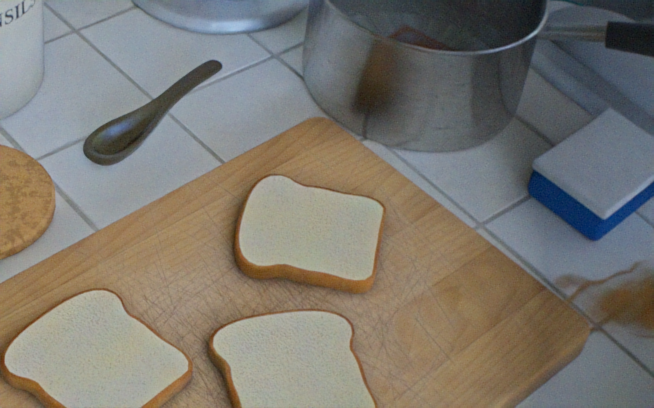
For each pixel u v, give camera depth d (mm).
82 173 801
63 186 793
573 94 856
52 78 865
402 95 785
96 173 801
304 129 800
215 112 842
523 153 818
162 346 668
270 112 842
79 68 872
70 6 922
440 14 905
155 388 650
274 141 792
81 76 866
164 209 751
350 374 656
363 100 804
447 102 783
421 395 658
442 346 680
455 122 796
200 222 743
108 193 789
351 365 660
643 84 845
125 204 782
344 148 788
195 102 849
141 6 914
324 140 793
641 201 772
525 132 832
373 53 775
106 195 787
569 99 857
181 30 903
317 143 791
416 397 657
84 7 921
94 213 777
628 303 727
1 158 795
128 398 645
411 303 701
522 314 696
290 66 878
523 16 836
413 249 729
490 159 813
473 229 741
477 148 820
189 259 723
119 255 725
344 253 714
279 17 902
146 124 823
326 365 660
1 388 661
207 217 746
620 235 767
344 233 725
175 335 686
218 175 770
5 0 768
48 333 674
